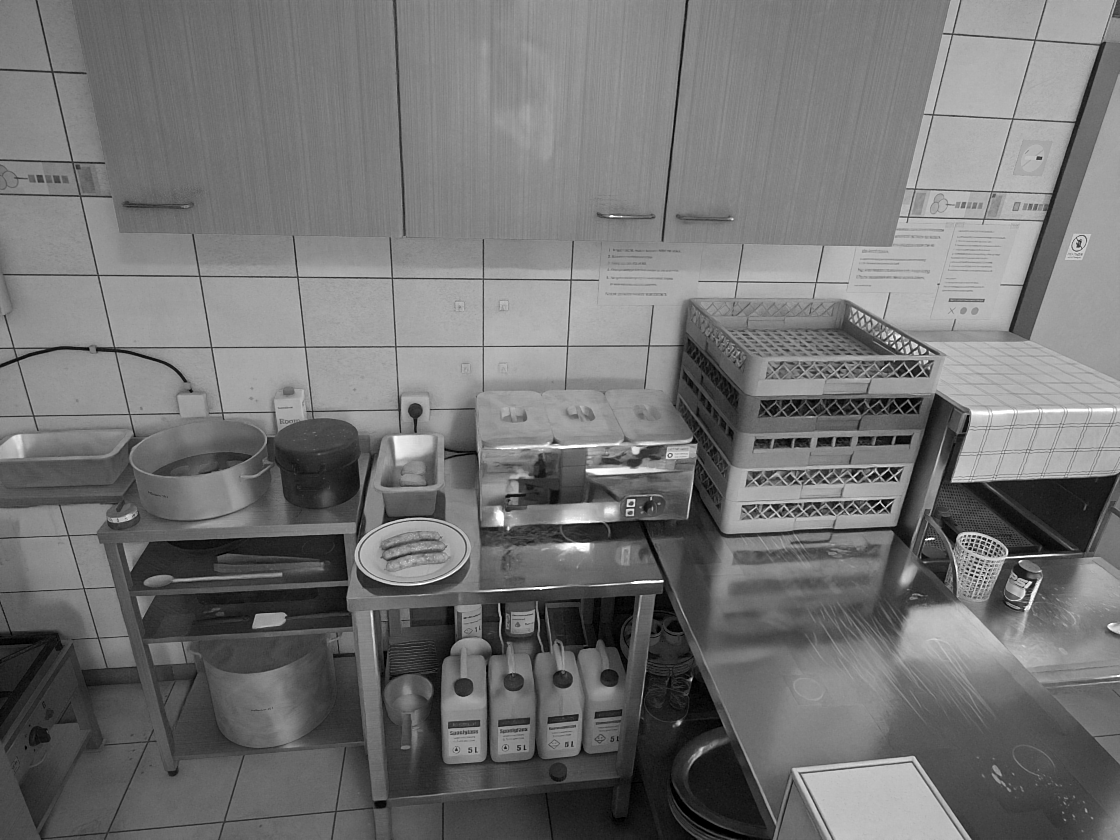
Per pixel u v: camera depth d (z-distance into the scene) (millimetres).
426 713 2094
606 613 2511
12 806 1581
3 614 2255
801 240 1760
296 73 1454
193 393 2024
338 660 2467
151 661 1962
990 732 1318
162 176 1499
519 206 1629
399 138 1553
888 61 1610
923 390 1757
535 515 1799
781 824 800
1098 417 1753
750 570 1732
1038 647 1644
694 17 1516
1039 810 1176
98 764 2147
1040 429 1742
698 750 1976
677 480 1816
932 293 2243
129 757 2174
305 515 1854
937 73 1959
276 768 2166
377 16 1433
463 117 1534
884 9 1562
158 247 1863
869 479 1850
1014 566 1742
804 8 1539
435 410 2171
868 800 738
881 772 770
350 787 2120
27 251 1823
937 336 2226
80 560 2213
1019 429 1734
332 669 2257
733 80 1580
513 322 2088
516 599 1639
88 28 1372
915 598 1664
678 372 2233
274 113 1479
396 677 2154
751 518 1848
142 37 1391
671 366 2221
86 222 1816
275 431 2125
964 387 1834
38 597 2247
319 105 1485
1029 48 1966
